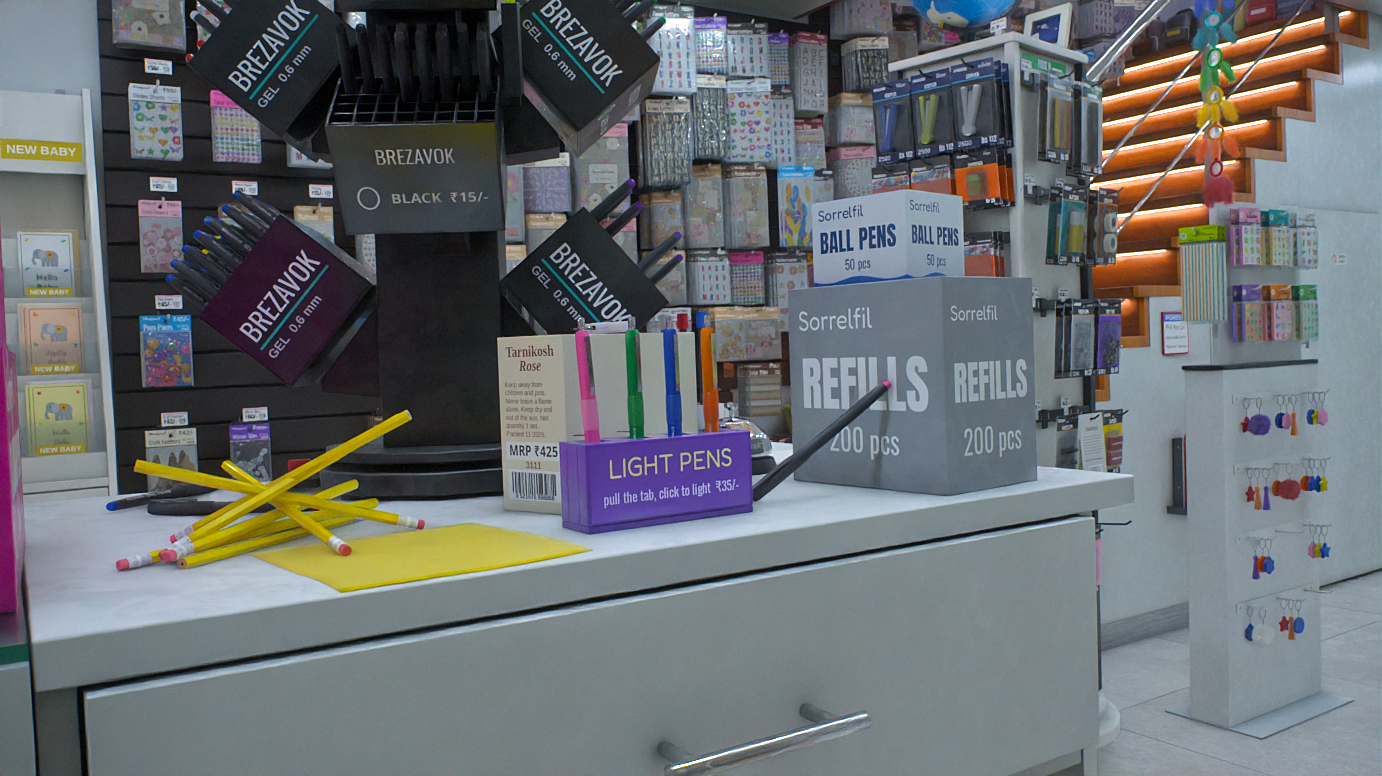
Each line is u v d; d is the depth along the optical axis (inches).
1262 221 107.76
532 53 38.04
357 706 22.01
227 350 120.70
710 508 30.35
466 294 38.47
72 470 99.98
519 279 38.19
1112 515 134.65
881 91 98.43
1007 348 34.66
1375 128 170.15
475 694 23.38
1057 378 93.14
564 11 38.11
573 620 24.64
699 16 153.58
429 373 38.42
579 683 24.73
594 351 32.61
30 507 37.82
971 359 33.50
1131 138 174.60
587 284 38.42
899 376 34.06
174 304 108.77
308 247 37.49
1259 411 105.00
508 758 23.80
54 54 111.51
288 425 123.67
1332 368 161.51
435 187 34.65
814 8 159.10
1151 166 162.56
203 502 34.36
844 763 29.01
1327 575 161.07
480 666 23.44
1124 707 113.06
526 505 32.71
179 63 117.87
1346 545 164.05
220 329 37.27
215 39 37.02
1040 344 96.23
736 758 24.99
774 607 27.72
